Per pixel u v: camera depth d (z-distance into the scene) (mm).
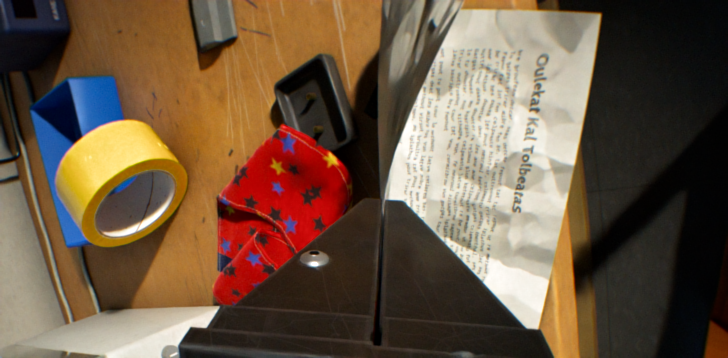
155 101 454
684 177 800
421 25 188
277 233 402
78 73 525
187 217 481
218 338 68
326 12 309
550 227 265
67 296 745
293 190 376
